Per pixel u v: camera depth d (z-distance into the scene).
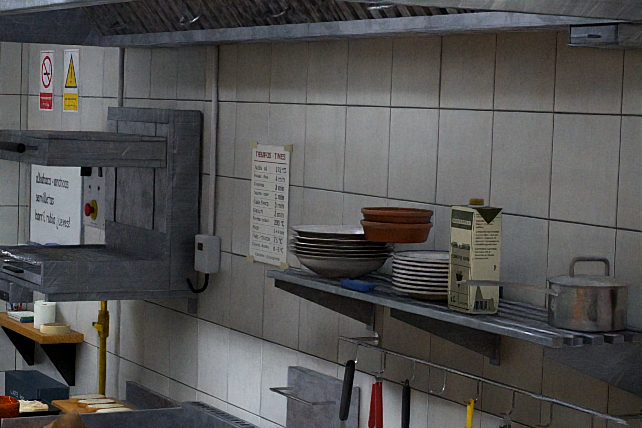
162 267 4.455
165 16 4.319
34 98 5.818
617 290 2.729
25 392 5.547
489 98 3.246
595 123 2.943
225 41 4.088
